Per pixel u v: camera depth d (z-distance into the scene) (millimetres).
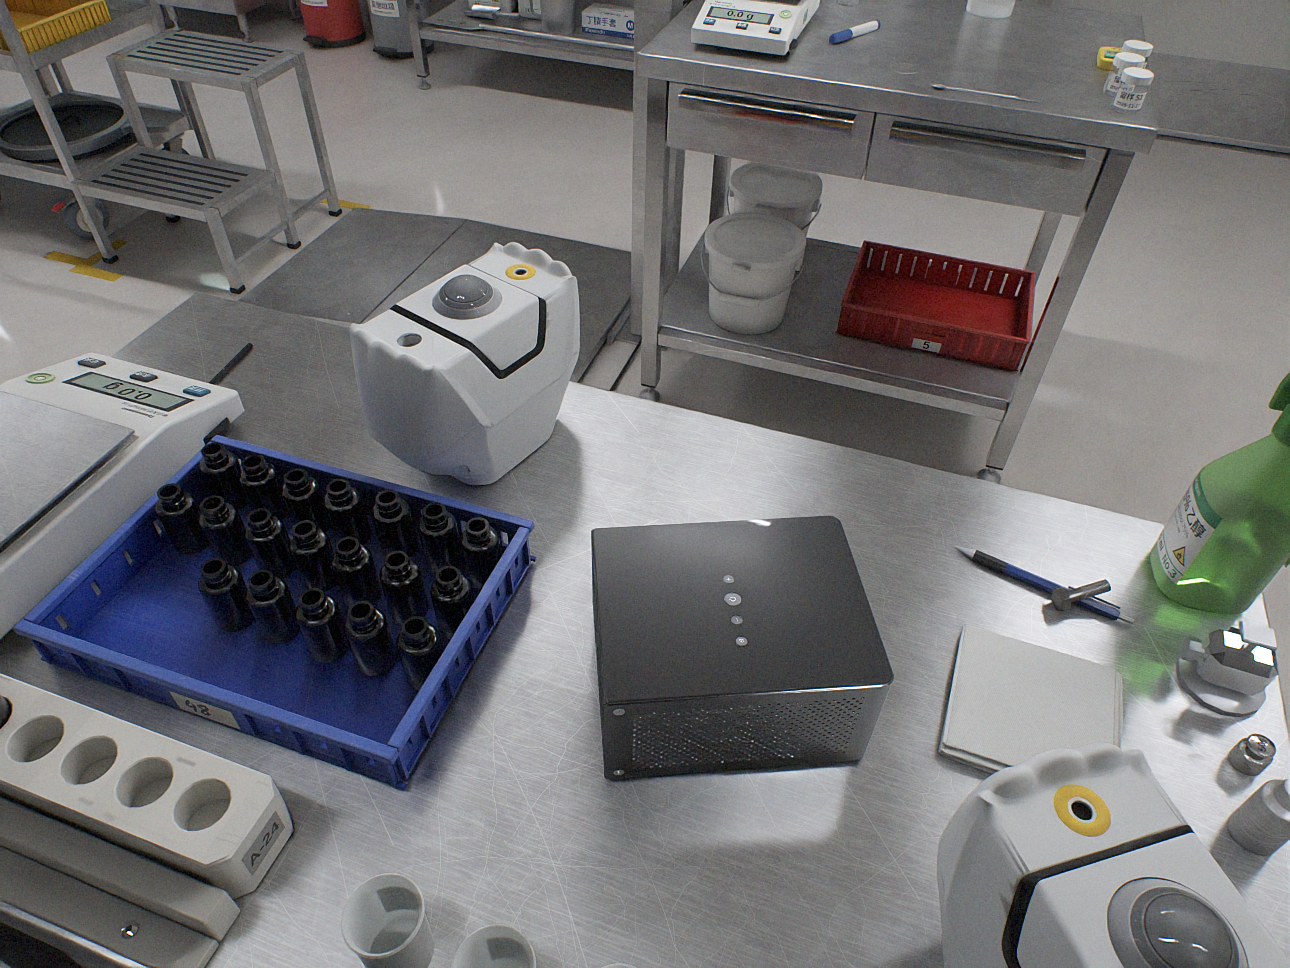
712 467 824
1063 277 1618
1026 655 668
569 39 3290
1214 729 638
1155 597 724
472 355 694
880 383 1904
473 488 798
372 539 742
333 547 735
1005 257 2683
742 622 577
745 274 1900
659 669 550
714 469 822
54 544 679
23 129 2736
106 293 2448
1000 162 1517
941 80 1528
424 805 586
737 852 568
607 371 2241
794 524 640
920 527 774
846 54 1610
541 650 675
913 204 2914
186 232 2692
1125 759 451
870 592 722
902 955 526
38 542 665
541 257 779
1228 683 642
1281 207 2951
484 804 587
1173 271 2644
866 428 2103
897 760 616
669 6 1774
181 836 517
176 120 2834
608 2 3641
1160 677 669
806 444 849
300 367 919
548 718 634
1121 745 619
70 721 569
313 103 2549
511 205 2855
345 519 709
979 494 805
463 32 3360
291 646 665
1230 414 2168
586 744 620
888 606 712
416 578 656
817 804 592
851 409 2153
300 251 2620
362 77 3602
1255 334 2416
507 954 498
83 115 2819
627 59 3194
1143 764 449
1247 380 2267
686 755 584
